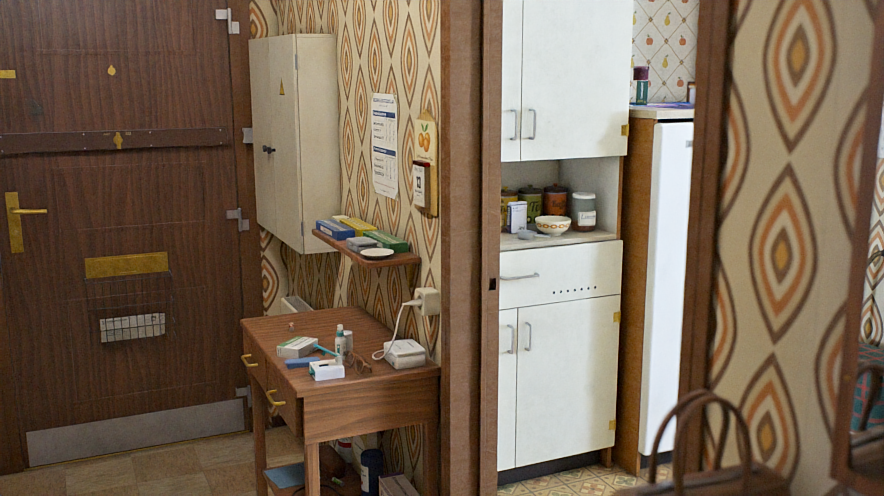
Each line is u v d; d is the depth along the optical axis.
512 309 3.089
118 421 3.550
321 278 3.256
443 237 2.166
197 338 3.622
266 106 3.180
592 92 3.054
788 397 1.181
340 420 2.182
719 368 1.301
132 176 3.391
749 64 1.192
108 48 3.267
